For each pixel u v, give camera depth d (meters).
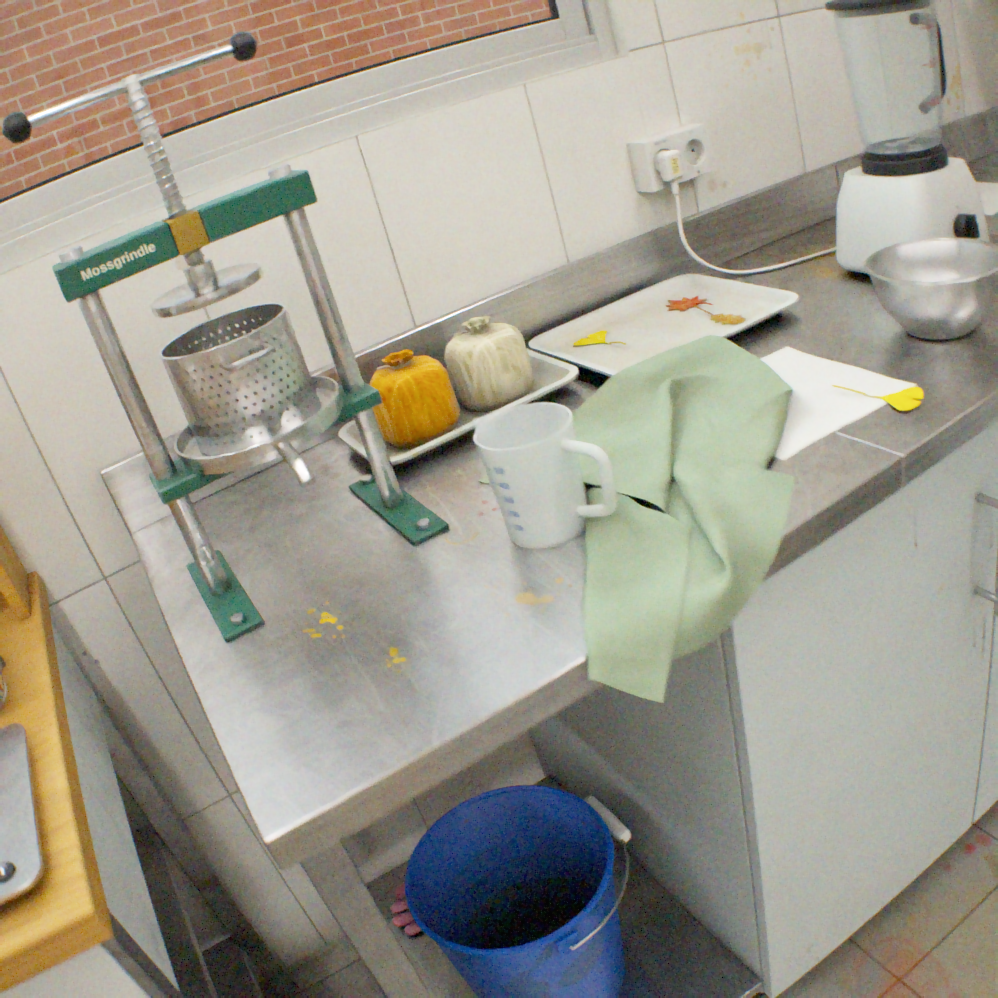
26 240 0.950
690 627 0.683
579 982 1.024
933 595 0.934
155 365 1.049
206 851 1.296
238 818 1.306
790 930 1.035
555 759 1.453
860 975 1.174
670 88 1.263
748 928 1.047
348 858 0.677
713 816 0.991
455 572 0.816
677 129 1.267
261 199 0.766
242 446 0.798
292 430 0.786
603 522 0.791
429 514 0.910
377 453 0.914
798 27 1.337
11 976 0.527
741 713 0.830
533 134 1.186
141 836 1.197
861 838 1.041
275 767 0.647
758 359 1.024
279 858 0.593
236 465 0.784
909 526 0.868
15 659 0.864
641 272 1.320
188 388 0.778
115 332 0.757
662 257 1.329
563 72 1.177
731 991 1.084
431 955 1.259
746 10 1.281
